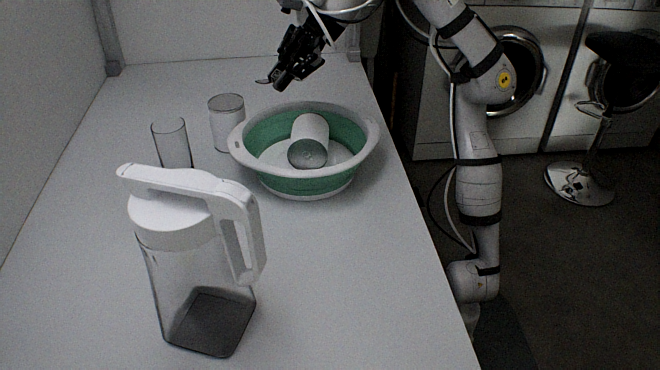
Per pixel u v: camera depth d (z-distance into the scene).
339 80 1.306
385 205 0.893
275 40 1.409
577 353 1.458
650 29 1.946
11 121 0.818
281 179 0.841
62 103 1.036
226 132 0.987
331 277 0.754
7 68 0.808
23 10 0.865
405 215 0.871
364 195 0.915
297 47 0.776
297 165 0.931
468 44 0.771
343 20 0.733
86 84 1.179
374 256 0.790
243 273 0.583
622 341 1.486
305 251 0.798
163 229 0.485
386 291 0.732
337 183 0.888
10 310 0.685
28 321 0.671
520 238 1.881
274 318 0.691
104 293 0.719
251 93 1.243
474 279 0.916
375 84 2.706
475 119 0.886
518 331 1.195
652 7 1.867
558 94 2.168
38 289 0.720
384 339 0.664
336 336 0.667
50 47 0.982
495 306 1.260
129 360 0.629
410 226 0.848
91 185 0.933
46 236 0.815
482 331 1.197
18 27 0.847
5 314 0.678
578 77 2.069
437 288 0.737
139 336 0.660
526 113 2.168
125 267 0.763
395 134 2.332
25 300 0.701
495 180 0.866
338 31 0.762
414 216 0.869
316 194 0.884
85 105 1.168
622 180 2.193
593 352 1.458
